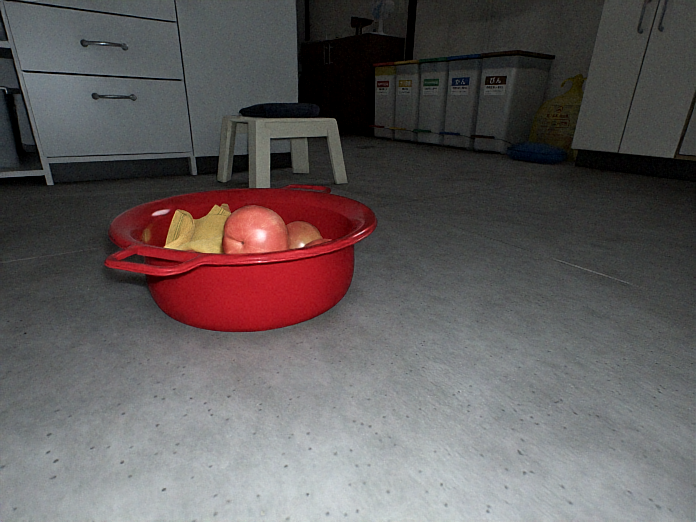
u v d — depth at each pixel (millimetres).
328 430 371
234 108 1570
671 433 380
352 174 1694
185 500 304
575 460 347
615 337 535
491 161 2203
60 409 388
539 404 411
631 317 588
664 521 299
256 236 473
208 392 415
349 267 587
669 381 452
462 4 3009
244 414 387
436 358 480
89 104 1310
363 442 359
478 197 1330
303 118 1342
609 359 488
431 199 1285
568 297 644
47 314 554
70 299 596
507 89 2395
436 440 363
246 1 1477
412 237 913
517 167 2008
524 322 566
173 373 442
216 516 293
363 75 3449
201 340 503
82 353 472
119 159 1420
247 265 473
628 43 1751
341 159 1467
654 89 1707
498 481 326
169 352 478
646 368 473
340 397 412
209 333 518
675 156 1704
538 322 567
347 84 3657
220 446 351
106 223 953
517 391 428
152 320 545
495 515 299
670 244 912
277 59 1606
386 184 1504
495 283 687
